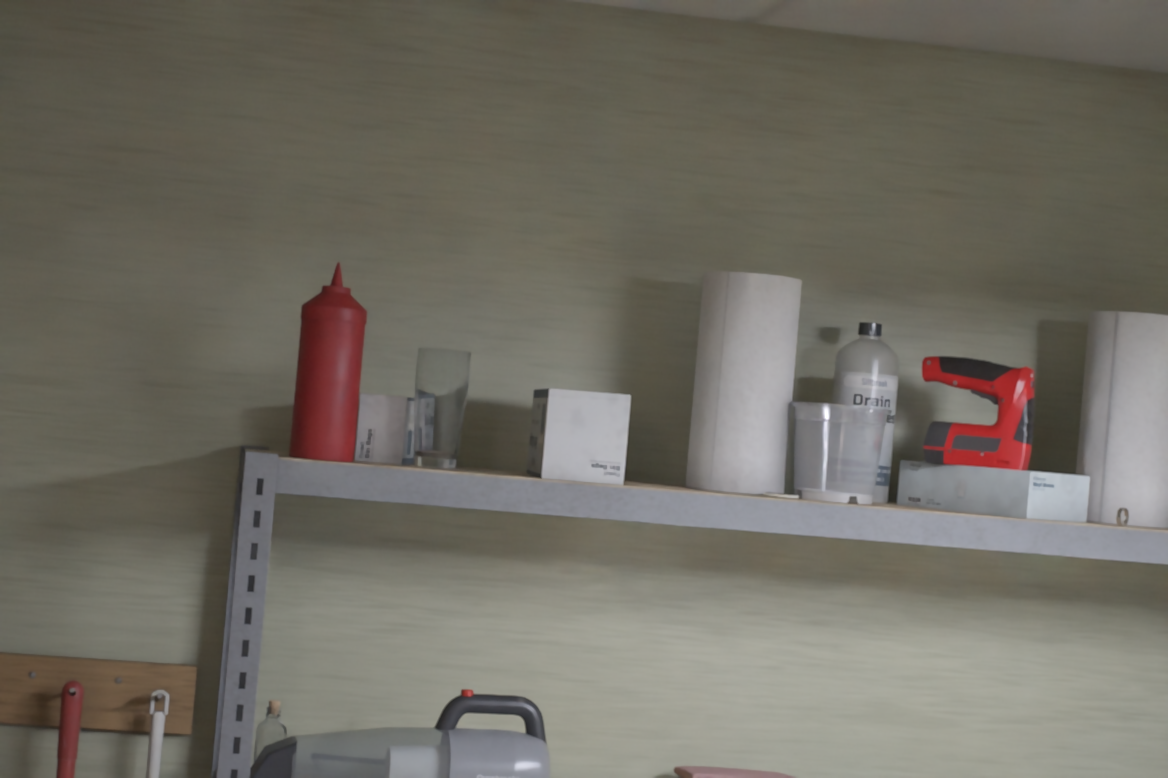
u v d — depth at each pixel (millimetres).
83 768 2901
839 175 3078
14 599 2887
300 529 2950
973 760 3108
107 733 2906
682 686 3038
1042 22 2883
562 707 3009
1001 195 3118
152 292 2918
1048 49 3065
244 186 2939
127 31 2913
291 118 2949
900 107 3093
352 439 2660
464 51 2989
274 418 2944
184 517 2924
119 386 2910
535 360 3004
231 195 2936
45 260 2895
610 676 3021
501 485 2648
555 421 2677
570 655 3011
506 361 2998
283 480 2605
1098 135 3143
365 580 2964
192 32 2928
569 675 3011
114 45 2910
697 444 2833
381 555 2968
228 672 2591
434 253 2981
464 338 2988
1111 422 2910
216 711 2930
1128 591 3148
